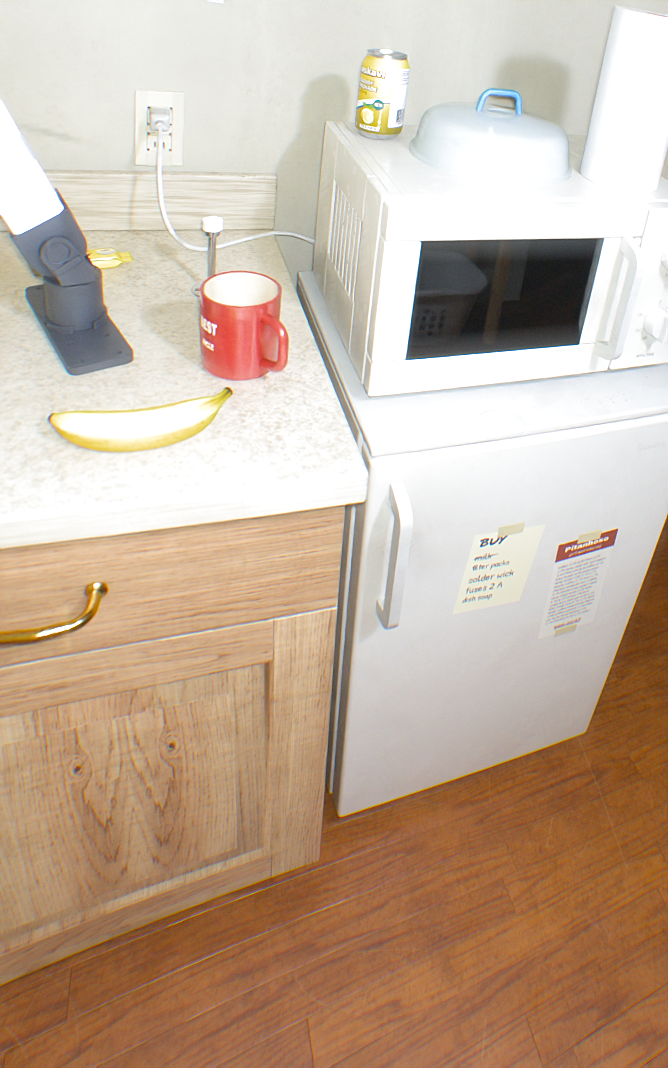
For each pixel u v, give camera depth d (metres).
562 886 1.078
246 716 0.784
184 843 0.827
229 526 0.661
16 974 0.791
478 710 1.102
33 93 0.944
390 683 0.978
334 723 1.053
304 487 0.649
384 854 1.079
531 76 1.277
